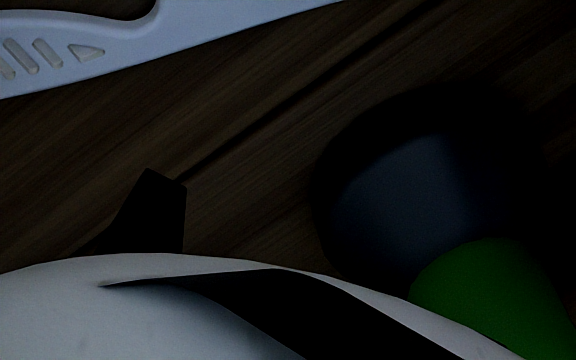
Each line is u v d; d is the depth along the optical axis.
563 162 0.407
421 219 0.259
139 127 0.255
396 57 0.261
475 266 0.250
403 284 0.266
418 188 0.259
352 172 0.265
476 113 0.265
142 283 0.069
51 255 0.280
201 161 0.277
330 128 0.273
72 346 0.063
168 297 0.068
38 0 0.221
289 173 0.282
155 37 0.227
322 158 0.278
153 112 0.253
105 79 0.242
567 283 0.314
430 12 0.255
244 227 0.293
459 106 0.266
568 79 0.284
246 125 0.265
